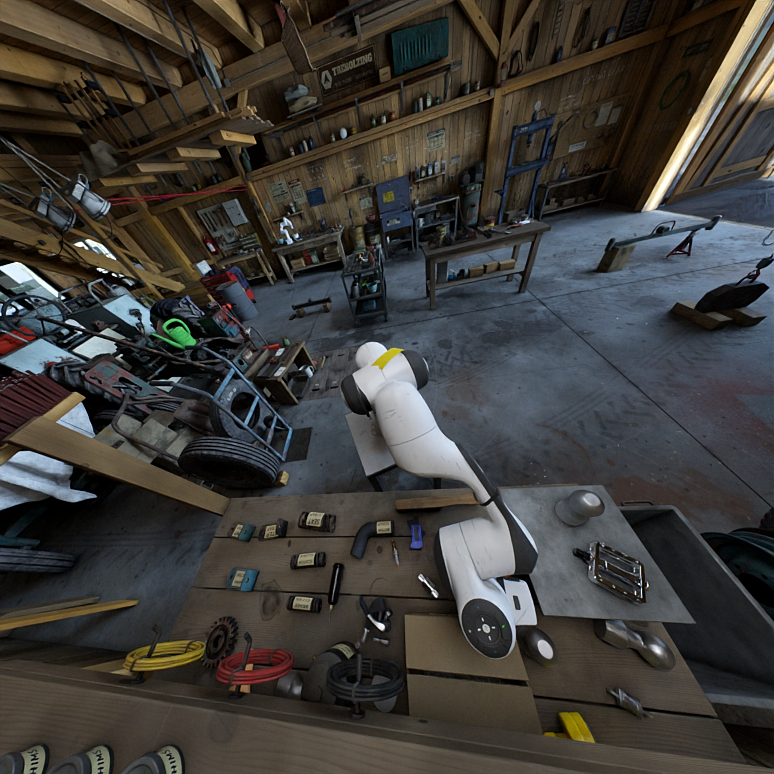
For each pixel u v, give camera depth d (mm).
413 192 5132
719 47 2992
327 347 3368
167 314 3020
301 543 819
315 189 5140
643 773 221
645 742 437
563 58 3794
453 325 3029
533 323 2686
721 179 3937
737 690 631
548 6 3462
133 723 308
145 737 297
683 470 1397
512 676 452
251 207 5423
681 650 905
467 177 4595
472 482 387
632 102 4089
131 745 295
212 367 2223
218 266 6341
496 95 4015
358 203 5307
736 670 747
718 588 772
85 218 4345
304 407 2570
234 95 4152
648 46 3689
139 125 4366
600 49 3649
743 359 1801
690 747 425
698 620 838
